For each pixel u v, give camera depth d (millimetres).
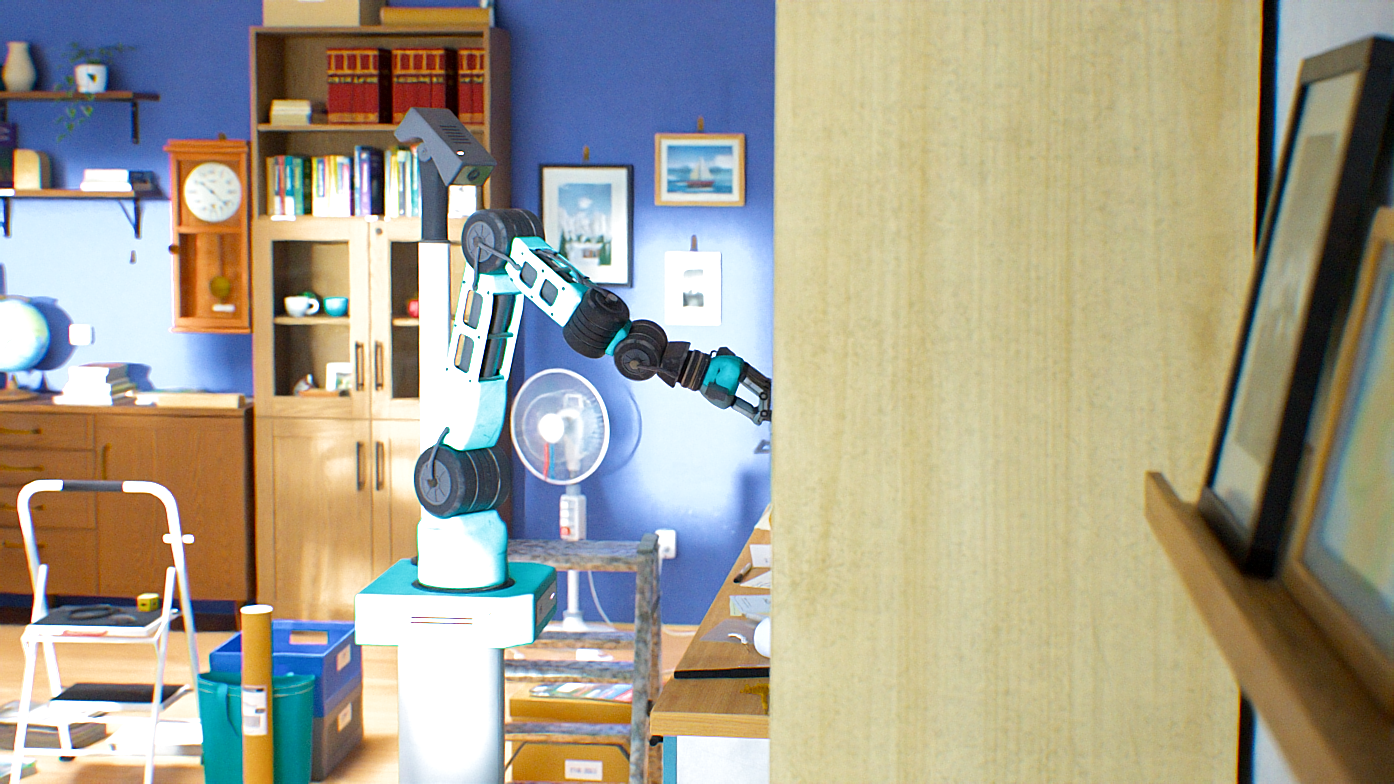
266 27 6755
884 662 1699
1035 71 1637
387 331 6784
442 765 3230
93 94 6861
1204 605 1145
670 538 7052
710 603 7090
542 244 3134
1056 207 1645
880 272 1668
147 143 7177
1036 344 1658
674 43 6918
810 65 1658
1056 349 1656
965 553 1682
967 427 1671
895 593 1692
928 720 1699
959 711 1695
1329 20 1406
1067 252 1648
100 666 6521
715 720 2673
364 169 6845
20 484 6957
